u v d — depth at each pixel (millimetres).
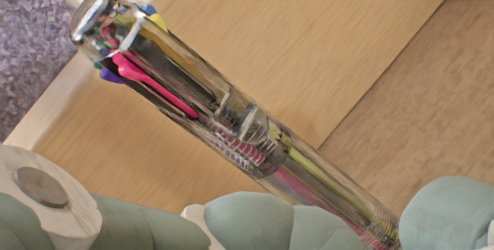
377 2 290
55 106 258
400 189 274
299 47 283
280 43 279
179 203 289
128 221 107
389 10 294
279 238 121
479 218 140
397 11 295
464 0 298
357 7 287
